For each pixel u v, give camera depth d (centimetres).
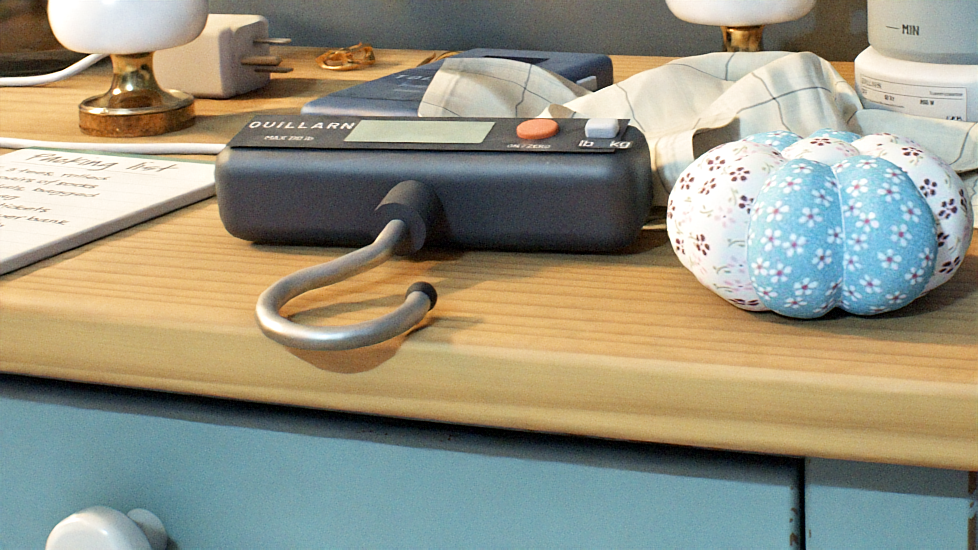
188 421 59.5
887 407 48.4
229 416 58.9
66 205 66.6
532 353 51.8
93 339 56.8
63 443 61.4
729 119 65.3
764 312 53.7
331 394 54.2
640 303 55.0
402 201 58.6
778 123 66.2
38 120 84.1
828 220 51.4
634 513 54.5
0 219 65.0
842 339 51.1
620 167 58.6
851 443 48.9
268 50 89.8
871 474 51.5
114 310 56.6
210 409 59.3
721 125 64.5
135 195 67.7
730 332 52.1
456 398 52.7
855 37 92.1
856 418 48.7
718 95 73.7
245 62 87.4
